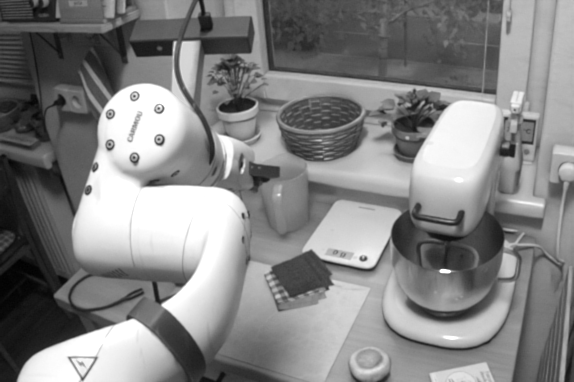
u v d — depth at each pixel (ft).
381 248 3.817
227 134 4.423
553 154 3.558
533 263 4.193
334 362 2.987
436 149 2.858
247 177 1.823
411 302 3.281
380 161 4.271
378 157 4.325
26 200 5.851
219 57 4.683
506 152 3.246
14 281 6.471
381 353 2.920
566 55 3.318
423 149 2.865
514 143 3.249
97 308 3.153
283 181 4.398
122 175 1.175
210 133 1.425
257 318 3.243
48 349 0.811
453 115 3.221
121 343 0.864
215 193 1.231
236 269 1.153
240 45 1.625
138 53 1.590
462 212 2.685
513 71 4.191
